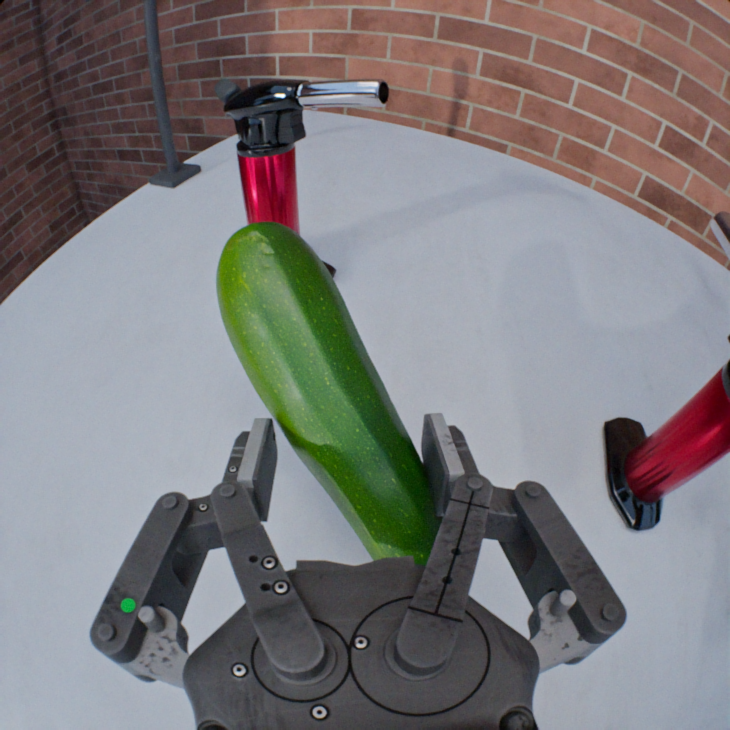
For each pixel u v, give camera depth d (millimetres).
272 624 67
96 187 1487
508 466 243
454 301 334
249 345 140
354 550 207
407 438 150
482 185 488
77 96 1032
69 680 125
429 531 134
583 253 409
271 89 194
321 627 74
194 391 264
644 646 159
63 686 120
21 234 1338
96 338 288
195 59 806
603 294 364
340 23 629
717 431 142
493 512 110
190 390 264
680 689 128
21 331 289
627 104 511
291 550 204
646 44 379
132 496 212
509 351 304
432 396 274
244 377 274
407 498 136
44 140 1190
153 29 275
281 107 201
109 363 273
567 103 585
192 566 104
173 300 318
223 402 260
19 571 160
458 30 558
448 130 764
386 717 54
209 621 173
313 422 137
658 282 397
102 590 171
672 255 453
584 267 390
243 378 273
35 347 278
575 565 84
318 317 140
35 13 582
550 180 539
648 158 572
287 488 227
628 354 313
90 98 1028
